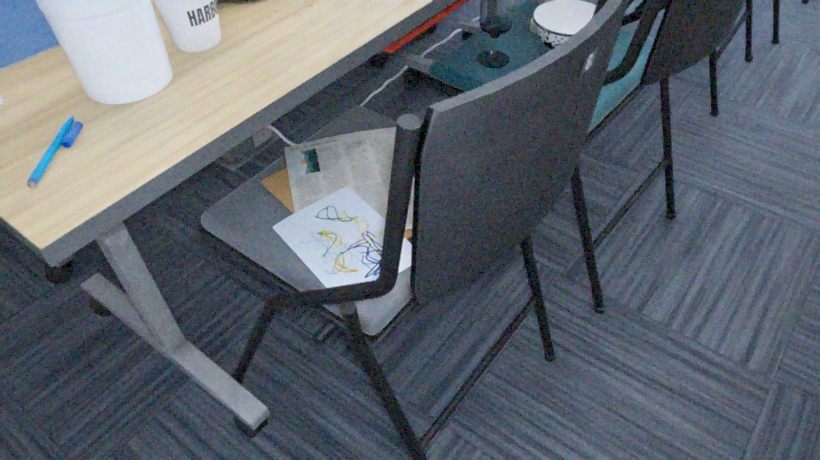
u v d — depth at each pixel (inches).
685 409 49.17
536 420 48.79
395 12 35.79
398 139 20.51
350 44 33.30
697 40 39.21
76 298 58.55
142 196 25.74
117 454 47.60
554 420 48.76
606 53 26.84
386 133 45.21
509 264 60.32
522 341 54.02
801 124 75.08
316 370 52.44
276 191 40.86
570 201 66.42
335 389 51.13
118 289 53.61
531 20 55.43
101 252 62.69
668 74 40.01
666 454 46.63
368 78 84.58
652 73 38.86
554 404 49.73
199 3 31.23
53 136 28.04
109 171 26.19
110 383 52.00
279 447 47.71
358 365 52.69
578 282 58.53
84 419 49.73
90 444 48.23
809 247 60.99
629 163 70.65
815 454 46.37
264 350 53.97
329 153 43.55
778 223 63.40
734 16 41.80
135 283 42.18
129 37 27.86
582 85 25.44
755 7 96.50
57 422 49.60
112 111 29.34
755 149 71.91
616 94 48.42
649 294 57.34
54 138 27.37
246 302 57.75
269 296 58.19
